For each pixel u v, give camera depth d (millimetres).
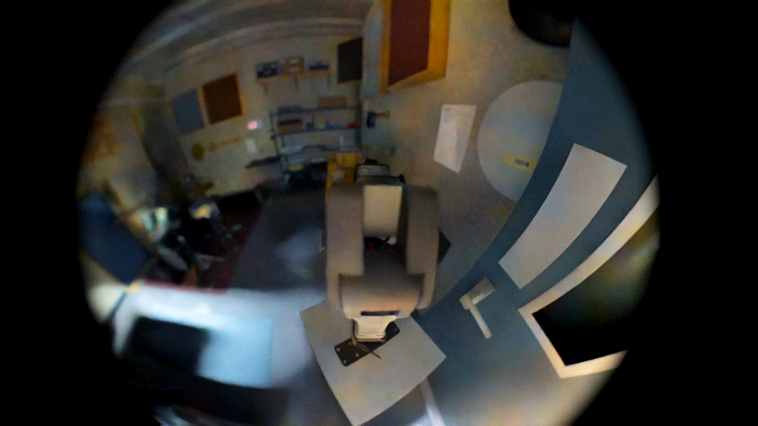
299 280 1354
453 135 544
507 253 247
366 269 115
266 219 2138
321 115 2438
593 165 70
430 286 107
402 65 627
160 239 819
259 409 386
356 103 2432
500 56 213
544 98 157
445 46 368
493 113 318
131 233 684
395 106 1030
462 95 426
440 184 705
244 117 2007
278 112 1899
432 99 606
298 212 2317
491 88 299
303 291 1260
